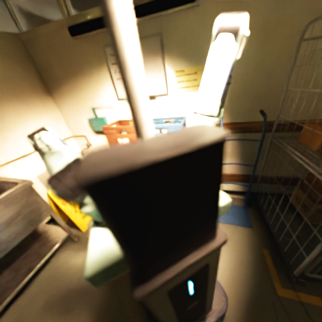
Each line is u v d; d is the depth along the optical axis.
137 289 0.292
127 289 1.023
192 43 1.056
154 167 0.175
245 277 1.010
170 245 0.277
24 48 1.389
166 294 0.340
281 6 0.855
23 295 1.059
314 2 0.816
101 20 1.062
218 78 0.425
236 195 1.723
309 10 0.837
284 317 0.826
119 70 0.253
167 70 1.196
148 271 0.282
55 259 1.272
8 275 1.030
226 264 1.093
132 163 0.164
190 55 1.099
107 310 0.935
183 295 0.397
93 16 1.113
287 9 0.855
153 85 1.280
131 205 0.185
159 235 0.245
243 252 1.155
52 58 1.391
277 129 1.213
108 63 1.269
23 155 1.395
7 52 1.271
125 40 0.227
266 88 1.093
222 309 0.722
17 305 1.010
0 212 0.856
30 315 0.955
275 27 0.908
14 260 1.125
